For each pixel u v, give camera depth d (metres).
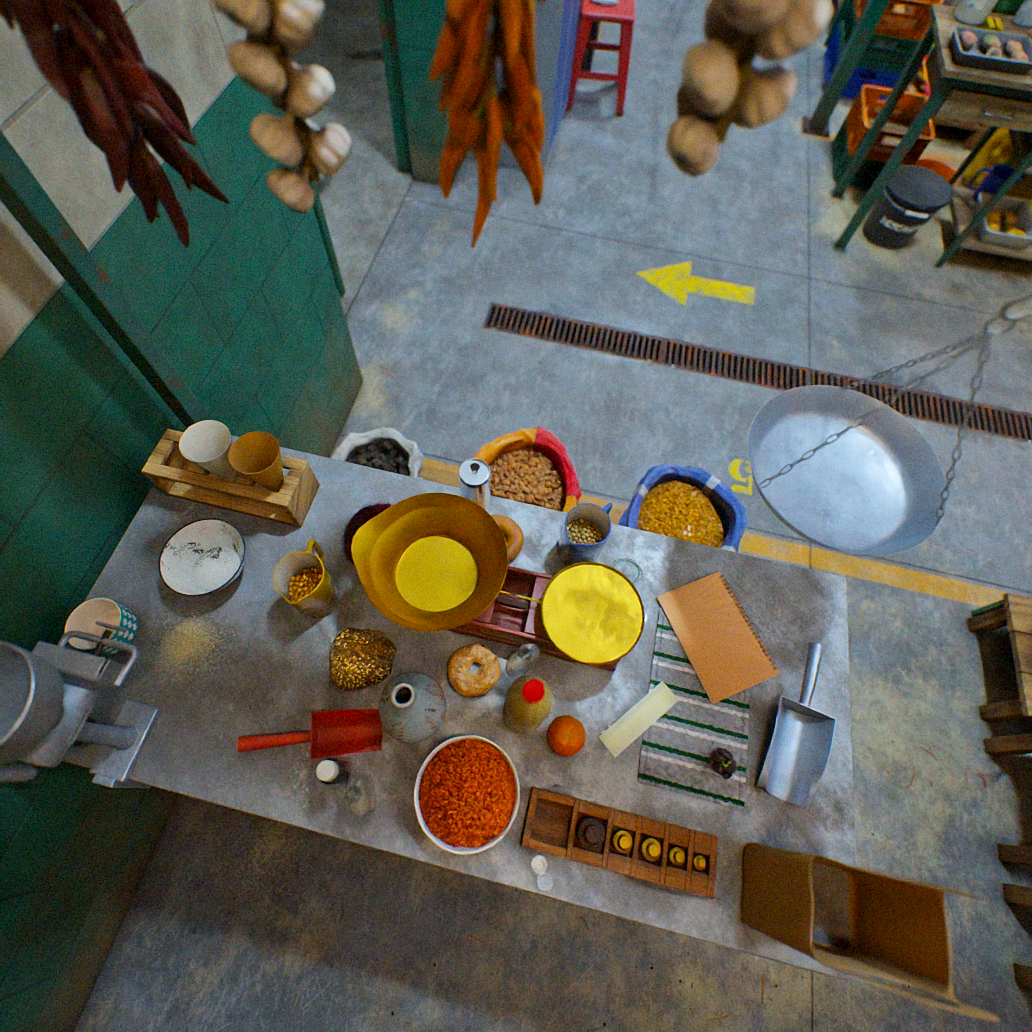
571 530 1.081
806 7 0.433
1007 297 2.738
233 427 1.513
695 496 1.650
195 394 1.331
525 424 2.299
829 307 2.661
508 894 1.590
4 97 0.790
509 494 1.617
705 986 1.516
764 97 0.489
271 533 1.121
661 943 1.554
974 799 1.745
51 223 0.809
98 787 1.308
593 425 2.310
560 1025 1.468
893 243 2.823
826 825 0.931
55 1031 1.355
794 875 0.753
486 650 1.017
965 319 2.661
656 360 2.632
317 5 0.522
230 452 0.993
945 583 2.061
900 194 2.635
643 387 2.407
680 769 0.956
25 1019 1.245
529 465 1.688
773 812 0.936
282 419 1.762
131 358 1.050
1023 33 2.265
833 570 2.066
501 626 1.026
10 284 0.856
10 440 0.912
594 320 2.566
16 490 0.941
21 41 0.795
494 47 0.521
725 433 2.318
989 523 2.179
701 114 0.526
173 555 1.048
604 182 3.007
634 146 3.158
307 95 0.577
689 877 0.869
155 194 0.726
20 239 0.855
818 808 0.942
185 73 1.090
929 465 0.884
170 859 1.595
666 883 0.864
